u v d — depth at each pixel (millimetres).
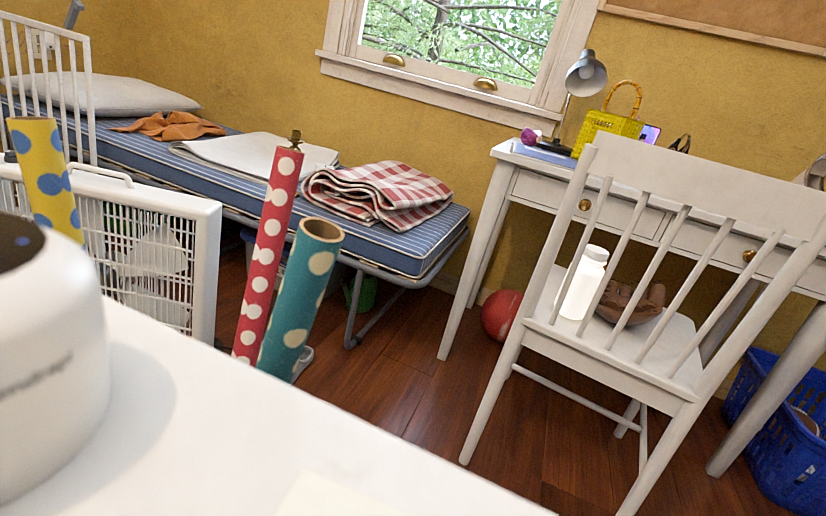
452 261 1947
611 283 1179
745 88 1398
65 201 490
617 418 1121
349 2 1746
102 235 961
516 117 1651
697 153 1499
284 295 391
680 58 1432
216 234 1018
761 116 1407
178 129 1644
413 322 1691
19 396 133
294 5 1828
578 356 945
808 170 1099
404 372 1404
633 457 1299
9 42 1701
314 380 1273
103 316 172
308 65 1891
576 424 1373
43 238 154
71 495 150
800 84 1349
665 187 733
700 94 1444
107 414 182
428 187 1601
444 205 1681
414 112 1795
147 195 947
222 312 1462
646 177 745
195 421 189
